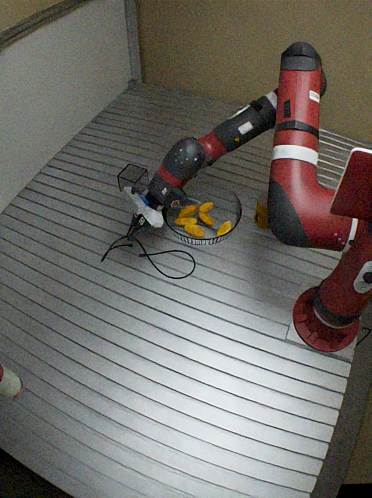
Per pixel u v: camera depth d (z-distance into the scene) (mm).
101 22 1343
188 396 834
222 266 1069
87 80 1435
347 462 1234
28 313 968
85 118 1533
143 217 976
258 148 1427
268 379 846
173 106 1633
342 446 1289
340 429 1343
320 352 885
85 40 1304
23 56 1035
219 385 842
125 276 1051
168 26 1693
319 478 1204
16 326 953
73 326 947
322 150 1423
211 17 1559
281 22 1429
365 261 654
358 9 1198
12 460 1252
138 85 1784
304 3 1302
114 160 1385
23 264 1092
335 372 844
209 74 1834
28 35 1010
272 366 868
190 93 1713
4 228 1175
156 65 1925
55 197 1264
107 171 1345
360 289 704
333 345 864
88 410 808
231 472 705
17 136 1172
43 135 1308
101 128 1532
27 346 902
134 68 1707
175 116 1576
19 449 714
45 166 1380
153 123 1543
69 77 1316
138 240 1048
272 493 653
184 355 896
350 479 1114
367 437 1195
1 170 1154
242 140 987
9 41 907
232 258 1086
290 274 1045
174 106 1633
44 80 1188
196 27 1637
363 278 682
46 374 854
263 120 941
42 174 1349
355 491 1005
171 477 692
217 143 1003
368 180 558
